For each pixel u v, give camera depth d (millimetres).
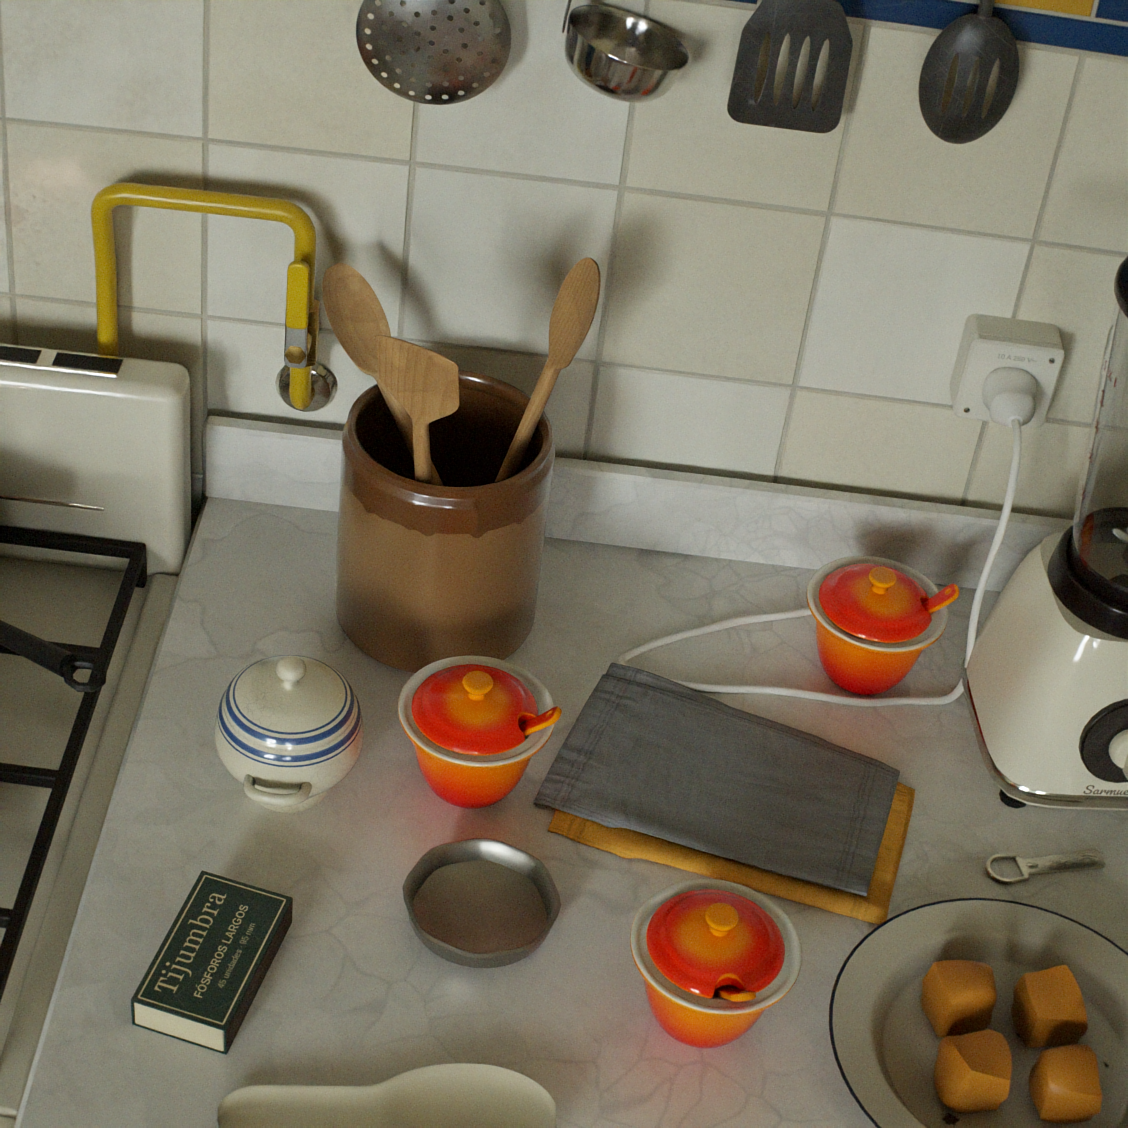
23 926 1297
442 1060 1241
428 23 1360
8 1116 1212
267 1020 1251
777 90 1416
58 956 1306
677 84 1419
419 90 1398
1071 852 1421
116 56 1433
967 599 1630
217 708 1456
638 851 1378
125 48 1429
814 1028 1286
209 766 1412
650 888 1365
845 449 1599
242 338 1574
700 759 1451
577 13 1362
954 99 1365
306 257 1477
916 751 1490
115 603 1531
